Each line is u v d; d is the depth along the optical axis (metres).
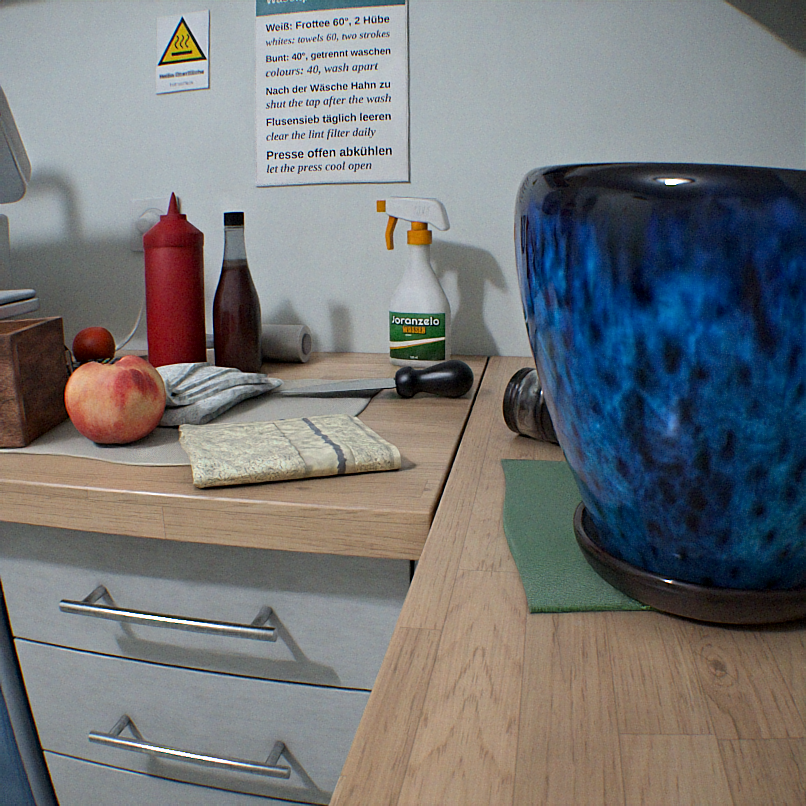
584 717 0.318
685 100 1.009
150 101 1.137
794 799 0.251
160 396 0.709
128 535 0.608
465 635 0.390
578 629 0.392
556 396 0.398
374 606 0.629
